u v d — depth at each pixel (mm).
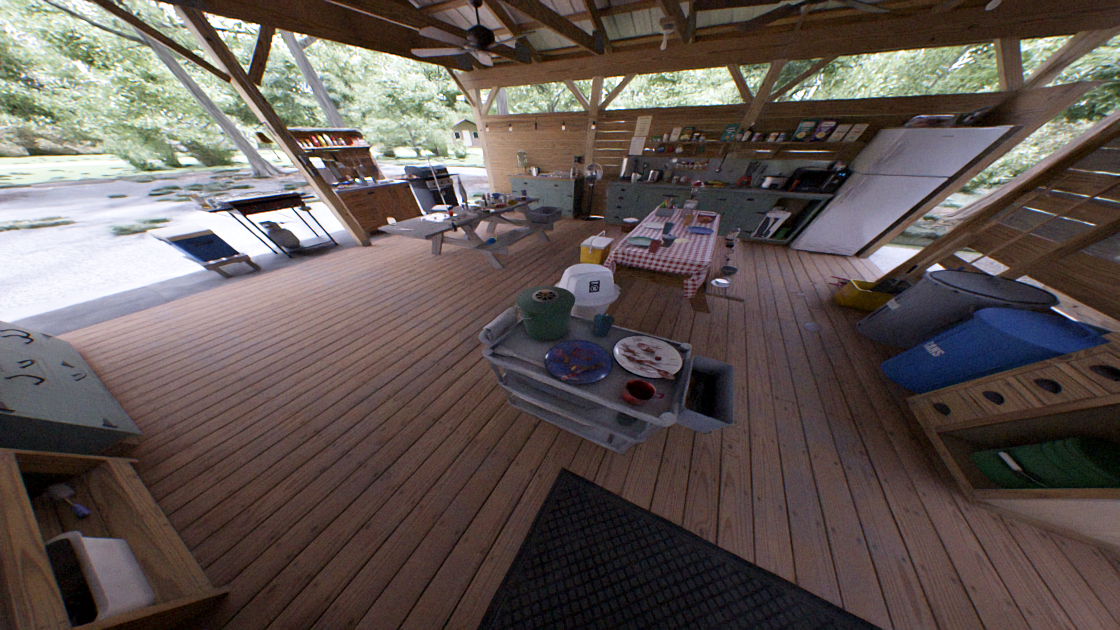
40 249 3953
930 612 895
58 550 887
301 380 1774
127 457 1356
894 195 2798
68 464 1149
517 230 3245
